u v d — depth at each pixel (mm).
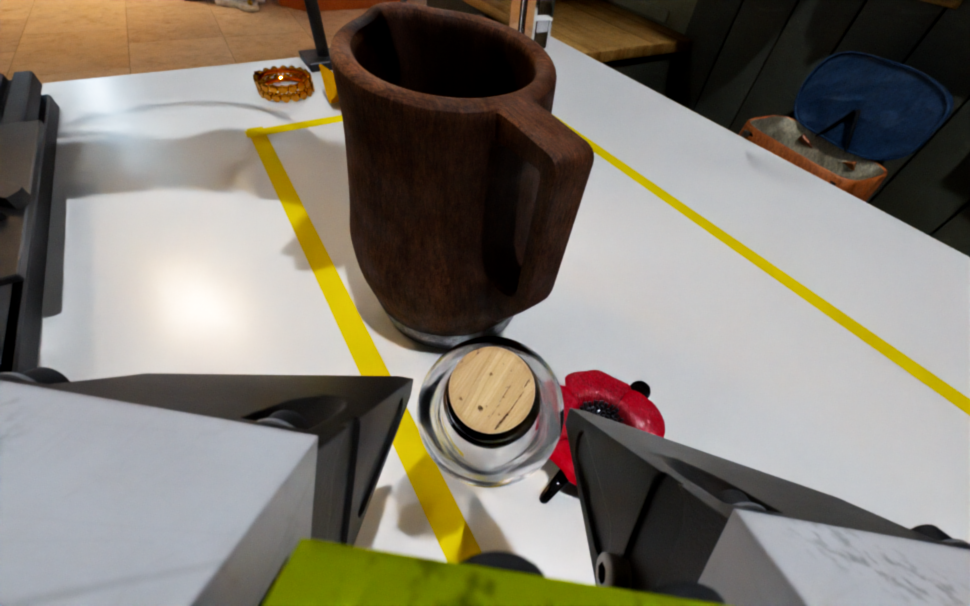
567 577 202
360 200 206
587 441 87
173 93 503
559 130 152
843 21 807
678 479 53
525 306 209
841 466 253
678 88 1157
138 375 52
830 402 284
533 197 215
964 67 696
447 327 251
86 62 2487
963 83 704
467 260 212
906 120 708
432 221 193
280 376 71
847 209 457
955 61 703
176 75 537
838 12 809
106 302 288
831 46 837
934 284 381
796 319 335
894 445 266
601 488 74
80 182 373
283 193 388
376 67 205
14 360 236
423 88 237
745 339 316
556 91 610
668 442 81
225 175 399
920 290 373
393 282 223
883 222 445
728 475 61
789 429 267
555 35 996
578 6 1205
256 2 3417
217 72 554
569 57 717
